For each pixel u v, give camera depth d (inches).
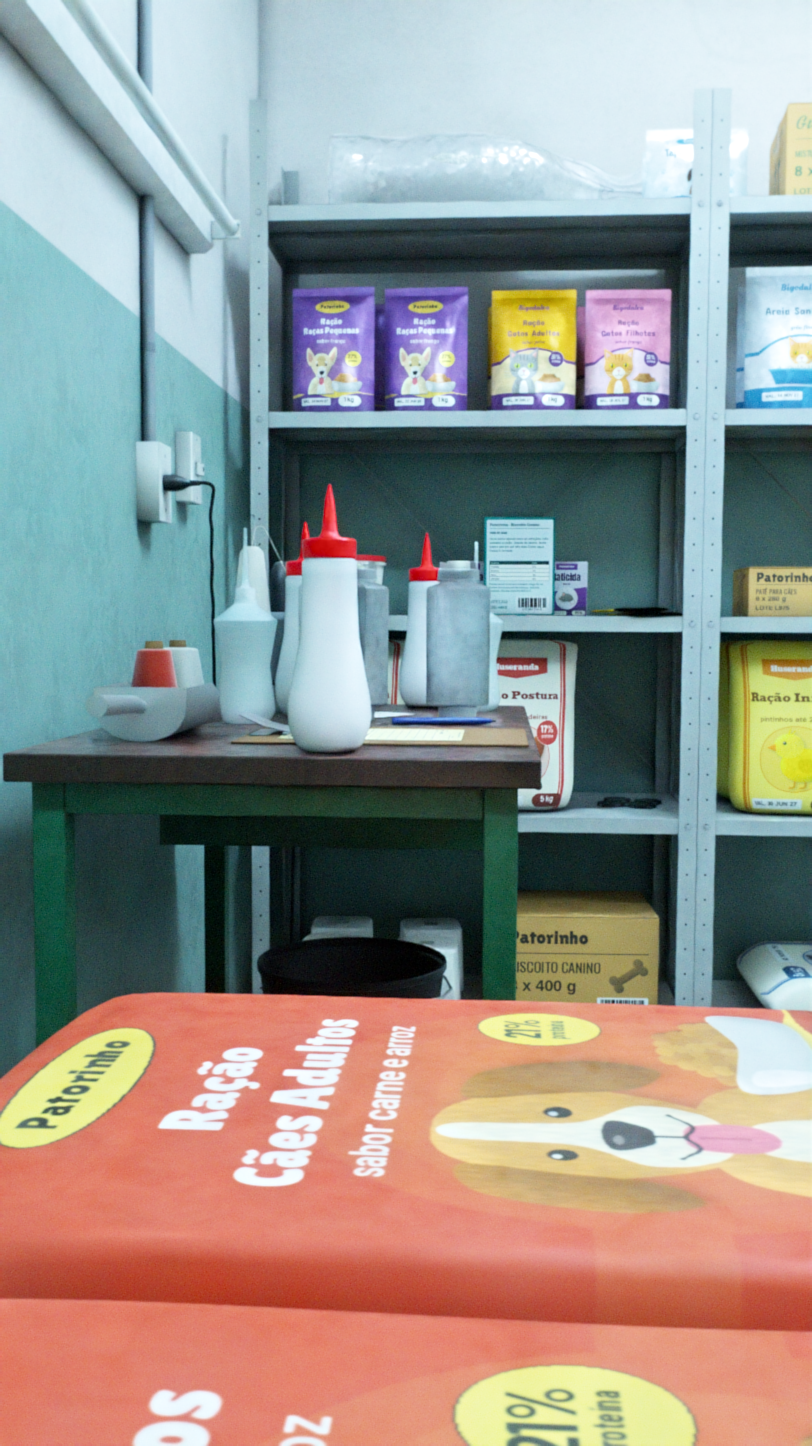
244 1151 30.02
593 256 118.39
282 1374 21.12
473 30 119.40
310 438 120.12
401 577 123.45
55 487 66.71
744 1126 31.65
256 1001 41.91
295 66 120.78
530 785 53.04
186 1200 27.46
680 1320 24.87
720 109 101.22
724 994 117.78
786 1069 35.73
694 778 105.08
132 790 55.18
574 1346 21.98
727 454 120.46
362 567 73.06
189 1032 38.71
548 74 119.20
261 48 120.88
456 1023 39.70
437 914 125.53
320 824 69.99
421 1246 25.58
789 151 104.53
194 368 96.58
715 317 102.37
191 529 96.16
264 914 108.45
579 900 114.12
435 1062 36.17
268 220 104.47
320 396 108.80
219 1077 34.89
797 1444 19.38
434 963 80.54
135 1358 21.56
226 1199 27.52
